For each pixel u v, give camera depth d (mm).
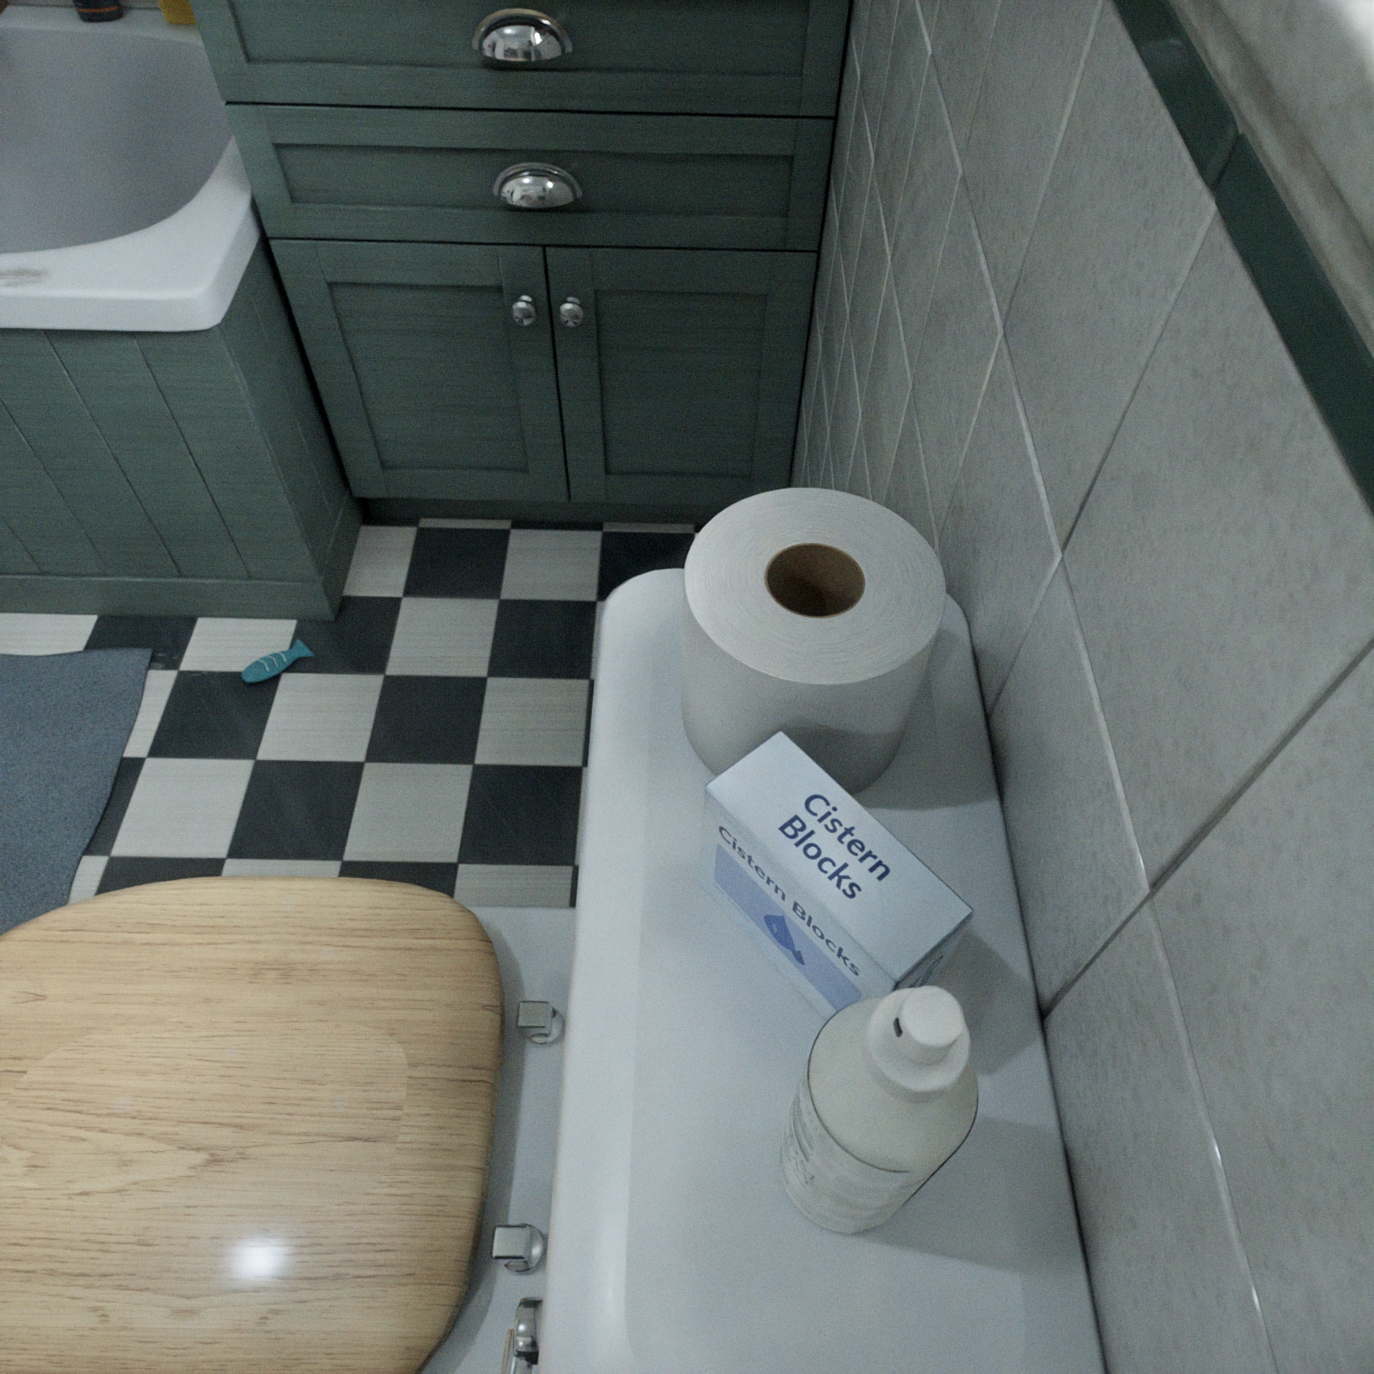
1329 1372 250
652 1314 372
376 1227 706
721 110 1141
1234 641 299
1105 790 387
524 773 1443
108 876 1345
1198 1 310
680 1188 396
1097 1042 389
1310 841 261
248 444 1320
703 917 459
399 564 1663
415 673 1539
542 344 1387
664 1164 401
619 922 459
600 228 1254
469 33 1091
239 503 1404
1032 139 488
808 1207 375
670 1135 407
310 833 1385
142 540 1465
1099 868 391
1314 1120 257
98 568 1514
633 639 551
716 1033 430
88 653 1539
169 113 1585
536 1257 731
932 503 669
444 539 1696
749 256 1280
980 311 568
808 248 1270
